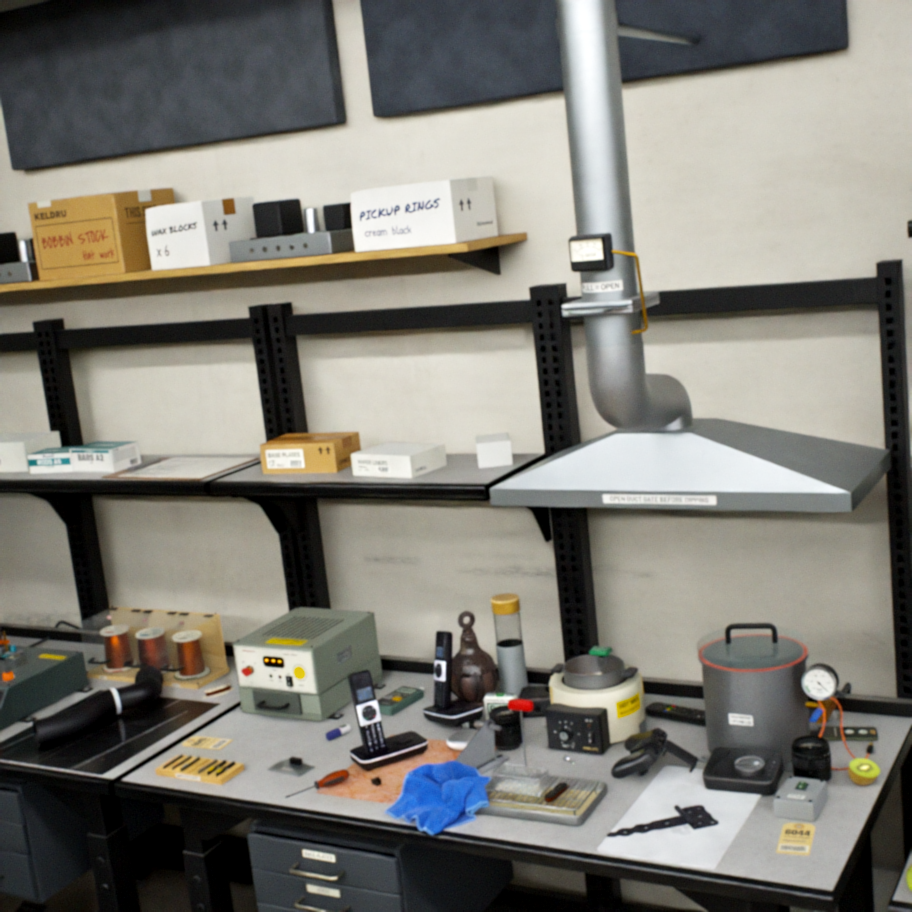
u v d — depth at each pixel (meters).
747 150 2.844
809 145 2.780
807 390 2.891
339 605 3.626
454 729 2.972
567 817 2.462
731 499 2.498
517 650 3.099
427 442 3.382
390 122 3.238
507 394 3.243
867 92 2.704
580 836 2.424
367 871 2.625
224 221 3.312
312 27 3.221
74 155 3.663
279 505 3.366
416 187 2.951
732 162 2.864
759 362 2.929
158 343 3.735
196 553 3.834
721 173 2.881
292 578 3.507
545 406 3.047
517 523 3.306
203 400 3.701
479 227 3.025
